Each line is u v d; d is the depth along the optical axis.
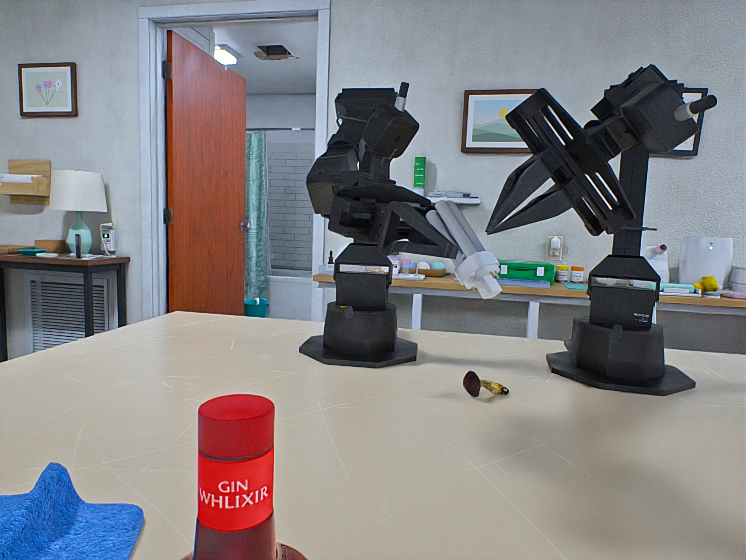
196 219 2.990
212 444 0.122
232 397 0.137
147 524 0.358
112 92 2.617
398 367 0.775
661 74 0.470
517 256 2.285
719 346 2.153
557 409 0.619
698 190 2.107
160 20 2.534
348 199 0.468
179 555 0.326
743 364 0.872
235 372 0.719
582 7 2.124
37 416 0.539
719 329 2.146
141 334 0.927
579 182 0.448
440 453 0.487
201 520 0.126
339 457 0.471
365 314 0.801
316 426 0.540
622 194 0.443
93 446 0.475
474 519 0.379
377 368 0.765
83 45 2.622
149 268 2.667
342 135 0.685
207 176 3.086
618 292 0.764
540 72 2.184
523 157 2.235
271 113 5.480
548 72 2.178
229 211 3.398
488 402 0.634
